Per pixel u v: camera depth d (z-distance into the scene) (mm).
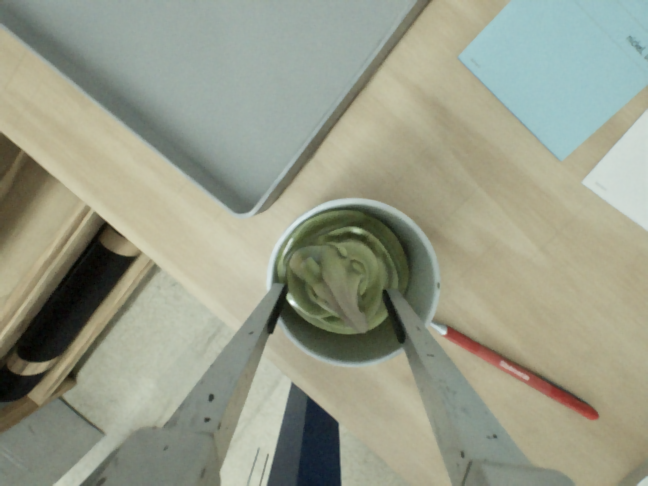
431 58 162
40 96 185
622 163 160
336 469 431
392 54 164
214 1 165
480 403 55
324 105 166
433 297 122
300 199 178
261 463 1223
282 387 1172
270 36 164
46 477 1038
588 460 183
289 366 192
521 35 156
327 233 121
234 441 1221
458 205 170
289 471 394
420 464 193
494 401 183
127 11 170
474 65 160
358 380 189
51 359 973
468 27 159
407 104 166
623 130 158
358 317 61
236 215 142
